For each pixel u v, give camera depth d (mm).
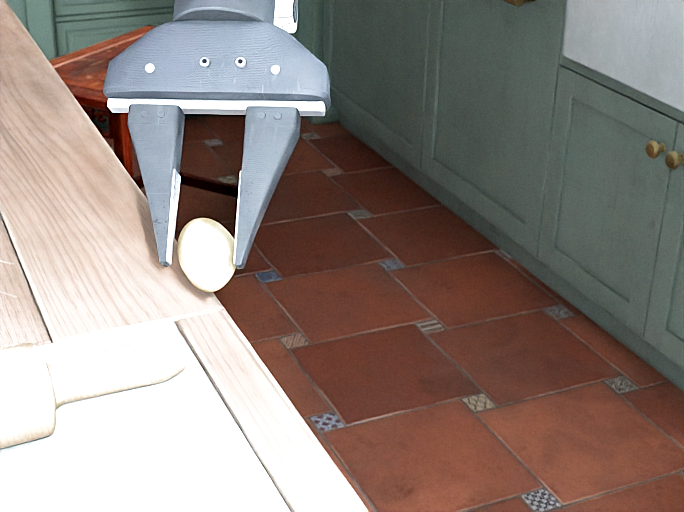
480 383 2341
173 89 642
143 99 654
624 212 2316
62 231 828
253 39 644
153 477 568
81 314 717
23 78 1161
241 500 553
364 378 2349
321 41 3646
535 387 2331
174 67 644
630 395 2311
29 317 712
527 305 2652
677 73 2035
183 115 658
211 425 610
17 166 942
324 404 2258
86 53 2721
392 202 3188
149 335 695
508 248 2883
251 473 572
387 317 2586
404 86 3153
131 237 821
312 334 2509
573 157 2452
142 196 890
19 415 564
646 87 2122
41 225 837
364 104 3423
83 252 798
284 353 2433
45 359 667
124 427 606
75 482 563
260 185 631
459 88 2866
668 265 2201
